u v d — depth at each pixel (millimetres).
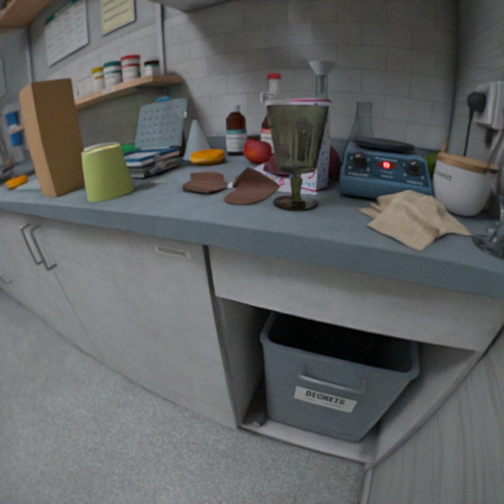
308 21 597
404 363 532
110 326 760
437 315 311
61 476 654
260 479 723
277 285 397
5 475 580
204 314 510
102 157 450
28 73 1112
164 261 476
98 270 607
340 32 584
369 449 687
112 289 623
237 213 375
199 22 701
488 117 312
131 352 798
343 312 374
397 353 611
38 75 1091
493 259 243
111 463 741
